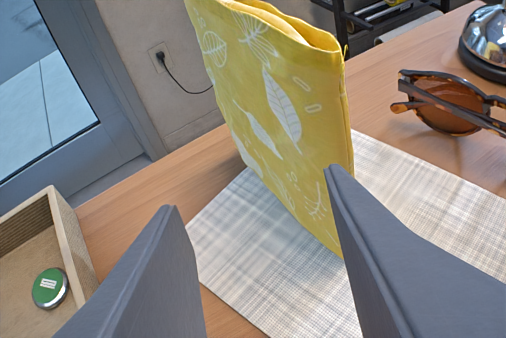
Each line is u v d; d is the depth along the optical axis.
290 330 0.201
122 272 0.055
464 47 0.307
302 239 0.236
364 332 0.063
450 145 0.259
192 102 1.730
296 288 0.216
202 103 1.759
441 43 0.337
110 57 1.413
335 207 0.063
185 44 1.550
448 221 0.221
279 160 0.195
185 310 0.066
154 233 0.065
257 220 0.251
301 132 0.159
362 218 0.052
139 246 0.062
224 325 0.212
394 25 2.027
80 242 0.257
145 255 0.060
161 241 0.064
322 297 0.209
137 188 0.295
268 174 0.232
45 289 0.236
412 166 0.253
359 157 0.267
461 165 0.247
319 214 0.197
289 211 0.251
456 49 0.328
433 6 1.872
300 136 0.161
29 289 0.245
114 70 1.452
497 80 0.285
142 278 0.055
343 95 0.139
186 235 0.078
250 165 0.265
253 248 0.239
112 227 0.275
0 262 0.266
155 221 0.069
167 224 0.069
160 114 1.686
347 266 0.066
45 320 0.226
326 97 0.137
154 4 1.386
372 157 0.265
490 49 0.276
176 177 0.293
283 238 0.239
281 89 0.151
